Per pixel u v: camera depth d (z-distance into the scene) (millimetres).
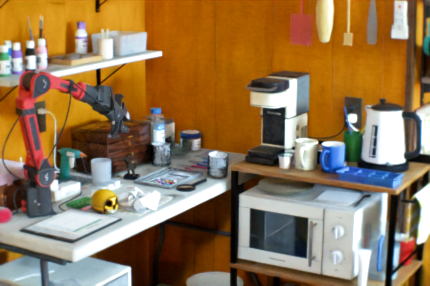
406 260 2915
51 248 2401
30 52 2796
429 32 2944
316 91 3244
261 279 3528
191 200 2862
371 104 3138
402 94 3068
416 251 3011
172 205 2773
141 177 3046
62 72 2838
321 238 2916
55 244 2399
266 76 3341
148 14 3570
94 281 2636
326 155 2900
